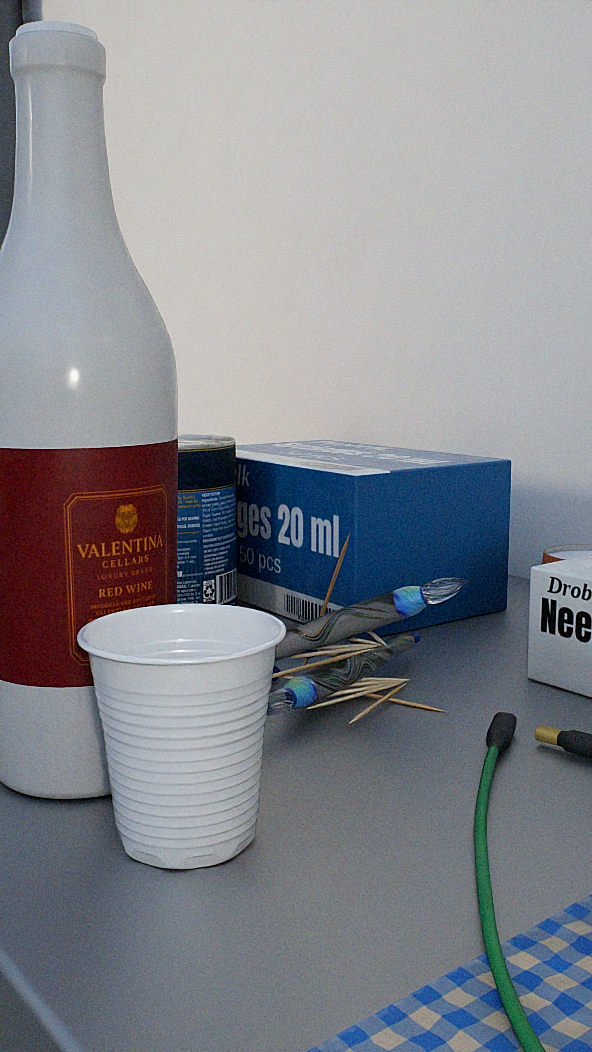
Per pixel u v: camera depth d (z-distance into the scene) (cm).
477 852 32.8
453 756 41.6
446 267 78.9
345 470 58.1
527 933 28.7
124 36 114.7
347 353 89.5
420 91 79.2
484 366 76.9
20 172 35.9
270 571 64.5
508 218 73.6
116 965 27.5
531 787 38.6
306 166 91.3
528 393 73.8
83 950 28.2
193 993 26.2
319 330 92.3
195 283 108.2
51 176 35.4
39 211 35.5
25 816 36.4
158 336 36.8
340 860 33.1
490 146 74.2
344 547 45.6
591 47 66.6
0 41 129.0
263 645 31.5
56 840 34.6
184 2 104.3
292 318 95.3
